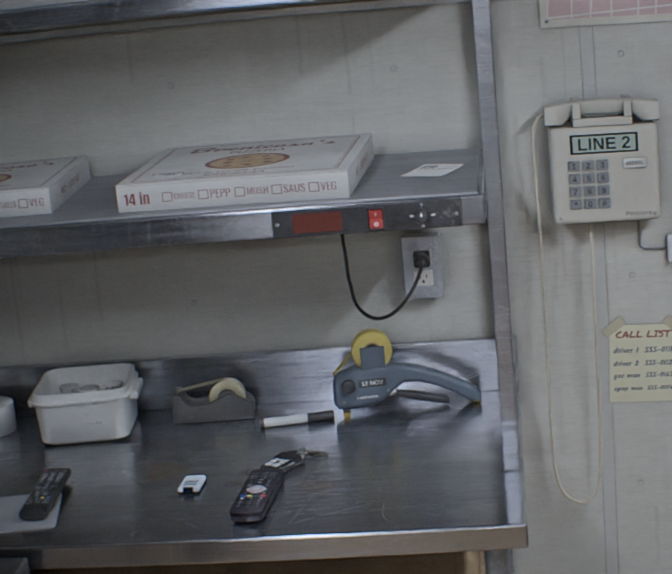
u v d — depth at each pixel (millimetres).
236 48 2875
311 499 2528
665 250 2942
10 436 2941
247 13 2856
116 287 3000
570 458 3054
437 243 2907
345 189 2489
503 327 2525
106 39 2878
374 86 2884
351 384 2876
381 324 2999
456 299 2981
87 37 2878
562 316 2982
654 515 3078
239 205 2503
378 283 2979
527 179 2918
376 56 2870
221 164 2630
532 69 2866
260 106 2901
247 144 2823
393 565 2790
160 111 2910
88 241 2496
